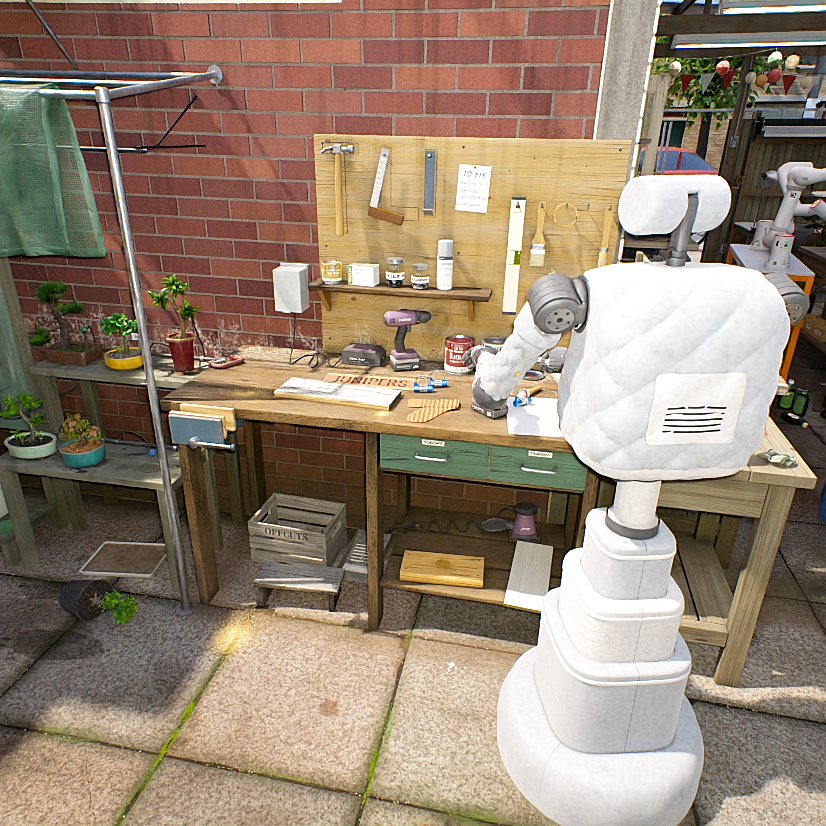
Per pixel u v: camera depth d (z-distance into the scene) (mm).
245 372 2319
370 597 2273
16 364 2535
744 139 7247
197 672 2139
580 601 1603
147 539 2819
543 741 1712
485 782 1798
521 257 2253
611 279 1301
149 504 3080
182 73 2197
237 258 2523
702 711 2037
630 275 1283
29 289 2761
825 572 2702
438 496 2772
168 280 2614
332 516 2779
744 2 3907
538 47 2036
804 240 6926
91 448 2387
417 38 2098
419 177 2215
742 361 1260
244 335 2643
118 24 2262
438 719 1984
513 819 1706
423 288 2269
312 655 2213
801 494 3283
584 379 1348
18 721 1962
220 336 2667
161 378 2470
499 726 1853
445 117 2174
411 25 2083
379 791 1768
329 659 2198
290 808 1721
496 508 2735
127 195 2511
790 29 5308
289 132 2289
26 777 1798
